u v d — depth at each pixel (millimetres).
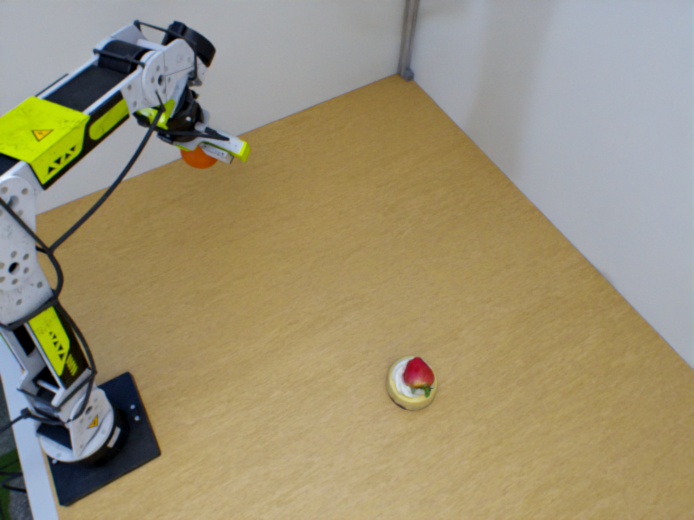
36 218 948
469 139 1056
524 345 818
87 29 744
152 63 521
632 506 696
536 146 891
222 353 810
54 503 696
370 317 843
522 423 754
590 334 828
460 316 845
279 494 703
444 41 991
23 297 473
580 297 864
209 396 774
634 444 738
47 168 441
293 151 1037
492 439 742
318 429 749
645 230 762
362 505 696
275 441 740
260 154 1033
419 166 1017
